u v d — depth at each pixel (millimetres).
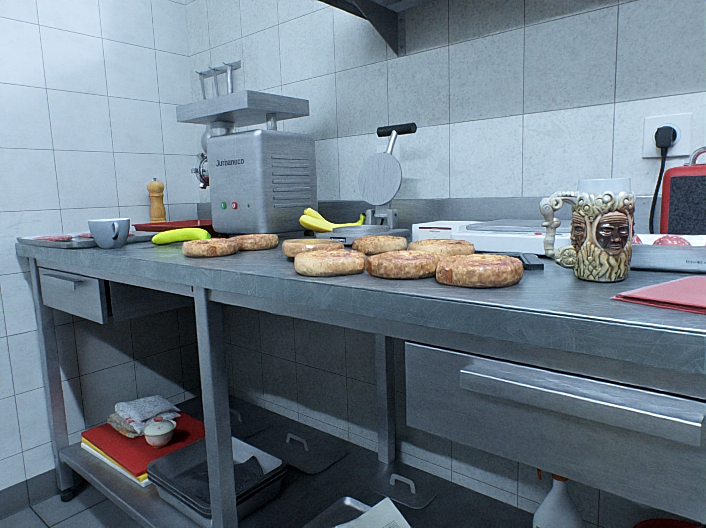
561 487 1035
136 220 1885
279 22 1661
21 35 1560
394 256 727
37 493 1677
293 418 1881
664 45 987
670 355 441
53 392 1621
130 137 1848
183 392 2090
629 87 1035
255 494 1255
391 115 1422
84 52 1706
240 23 1787
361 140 1503
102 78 1757
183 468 1432
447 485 1374
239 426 1751
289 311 813
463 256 709
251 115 1408
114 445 1569
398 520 1178
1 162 1540
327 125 1583
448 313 582
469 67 1254
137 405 1704
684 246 665
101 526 1550
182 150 2016
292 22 1623
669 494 486
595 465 529
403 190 1429
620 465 512
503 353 579
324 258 748
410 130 1254
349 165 1546
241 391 2077
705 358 424
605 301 537
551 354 543
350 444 1614
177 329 2050
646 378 485
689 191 885
